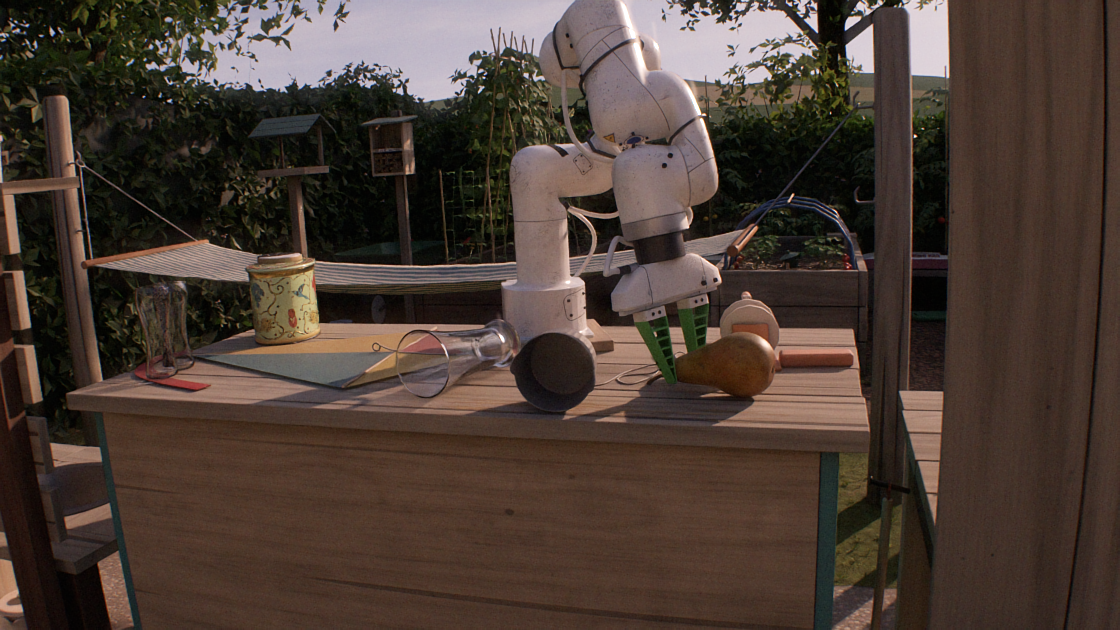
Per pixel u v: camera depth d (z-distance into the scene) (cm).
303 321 146.6
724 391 100.0
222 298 534.4
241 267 362.4
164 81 526.2
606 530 99.3
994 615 85.9
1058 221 77.0
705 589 97.1
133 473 119.7
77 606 131.5
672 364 103.5
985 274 80.0
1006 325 80.3
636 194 99.7
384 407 104.5
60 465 173.6
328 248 641.5
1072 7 72.8
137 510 120.9
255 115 558.7
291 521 112.6
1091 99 73.9
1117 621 82.0
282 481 111.7
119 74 440.0
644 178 99.3
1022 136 76.5
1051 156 76.0
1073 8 72.8
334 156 662.5
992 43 75.6
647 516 97.4
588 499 99.2
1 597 175.3
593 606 101.8
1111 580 81.5
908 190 264.8
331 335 150.6
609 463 97.5
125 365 453.6
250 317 554.5
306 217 627.5
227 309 545.3
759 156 656.6
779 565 94.0
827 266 483.7
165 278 488.1
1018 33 74.8
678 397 102.4
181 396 114.0
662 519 97.0
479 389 110.6
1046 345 79.4
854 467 320.8
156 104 487.2
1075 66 73.8
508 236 734.8
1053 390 80.0
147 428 117.1
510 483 101.7
